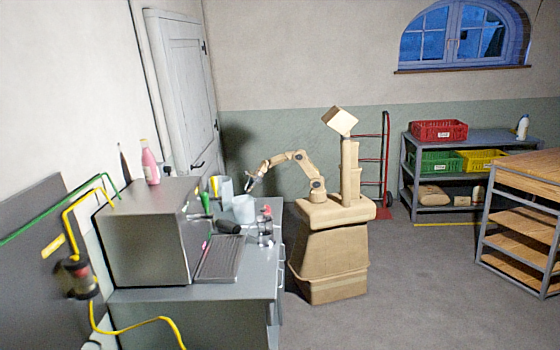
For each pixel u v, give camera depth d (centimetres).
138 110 191.5
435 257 306.2
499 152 365.8
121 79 175.0
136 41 194.1
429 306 251.9
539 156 261.3
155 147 211.1
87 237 140.5
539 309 246.6
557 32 346.1
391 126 383.9
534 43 349.6
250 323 154.8
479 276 280.3
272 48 354.5
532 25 344.2
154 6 222.6
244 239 186.3
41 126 119.1
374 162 400.7
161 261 151.0
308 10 340.5
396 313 246.9
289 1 337.7
